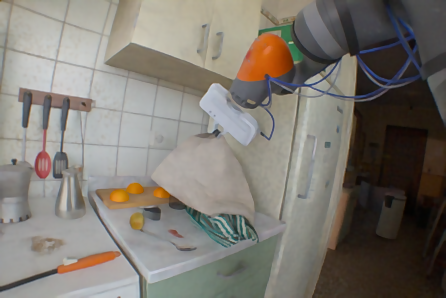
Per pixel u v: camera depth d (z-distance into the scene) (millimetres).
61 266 323
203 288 537
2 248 343
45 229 451
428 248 2443
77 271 345
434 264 1764
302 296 1225
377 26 326
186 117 1102
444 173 3696
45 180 652
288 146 834
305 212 930
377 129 4869
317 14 355
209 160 712
